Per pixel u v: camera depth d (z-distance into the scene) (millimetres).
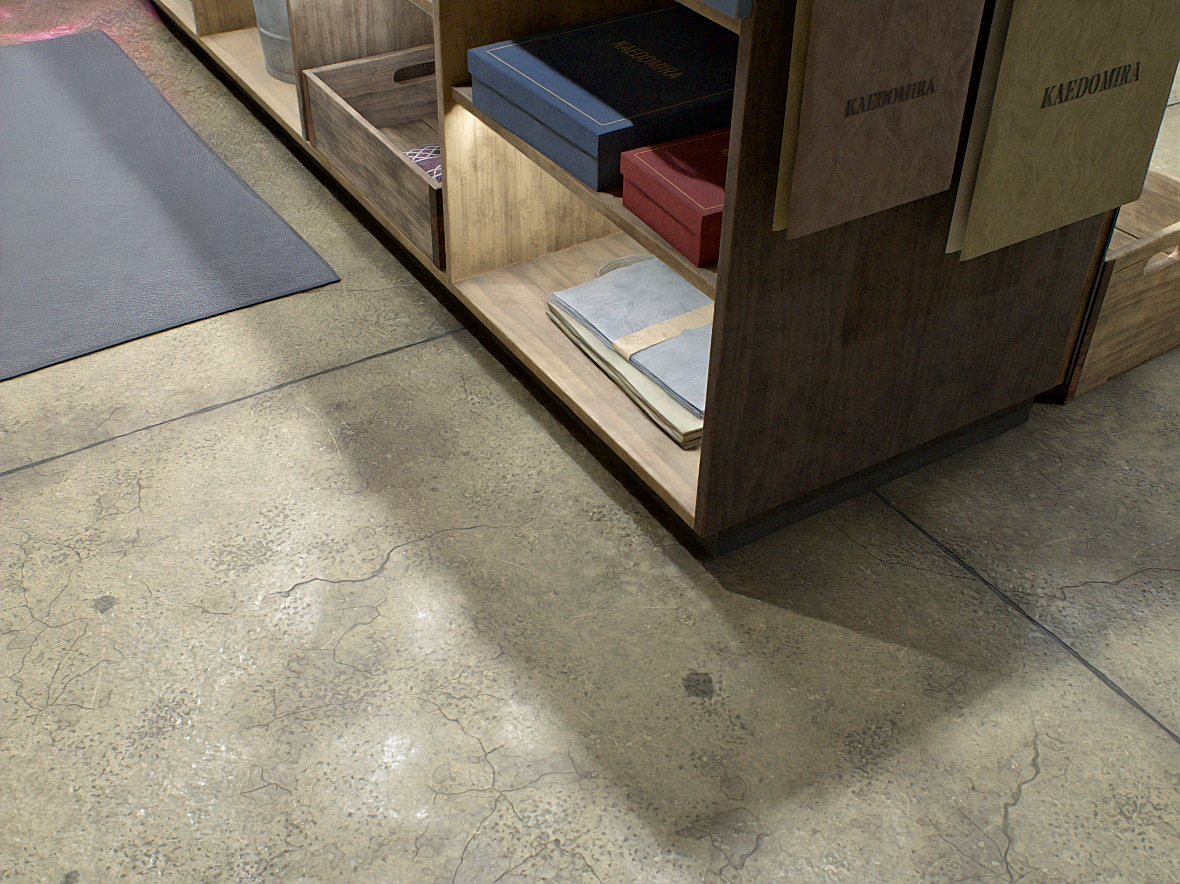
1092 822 1365
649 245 1502
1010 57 1329
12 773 1388
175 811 1355
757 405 1509
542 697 1483
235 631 1553
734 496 1581
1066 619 1593
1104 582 1645
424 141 2358
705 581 1633
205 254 2216
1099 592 1631
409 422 1875
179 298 2108
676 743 1435
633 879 1302
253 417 1878
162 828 1339
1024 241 1619
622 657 1532
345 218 2336
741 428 1516
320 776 1392
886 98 1262
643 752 1425
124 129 2584
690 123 1600
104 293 2116
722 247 1357
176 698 1472
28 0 3137
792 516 1708
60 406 1890
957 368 1692
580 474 1791
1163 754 1436
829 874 1311
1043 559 1676
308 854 1318
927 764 1419
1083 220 1664
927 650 1549
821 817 1364
